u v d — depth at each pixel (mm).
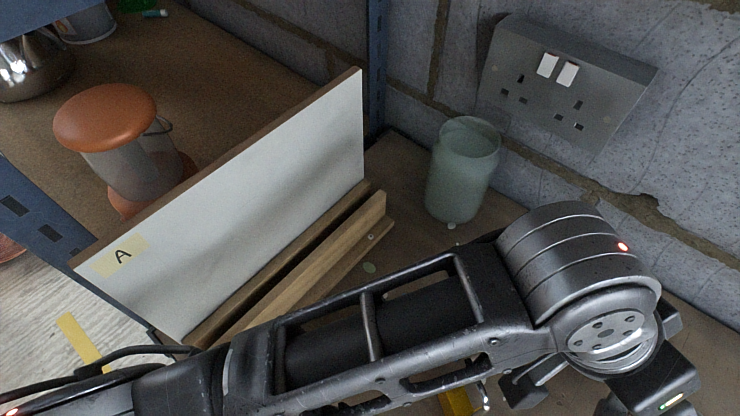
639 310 183
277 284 414
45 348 1298
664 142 376
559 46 356
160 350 262
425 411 398
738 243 391
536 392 281
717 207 382
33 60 642
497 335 187
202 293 366
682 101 344
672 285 477
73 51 756
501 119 489
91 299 1399
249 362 226
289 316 240
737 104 319
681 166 380
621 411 344
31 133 625
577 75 355
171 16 833
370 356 205
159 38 785
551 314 187
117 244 261
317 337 230
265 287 428
